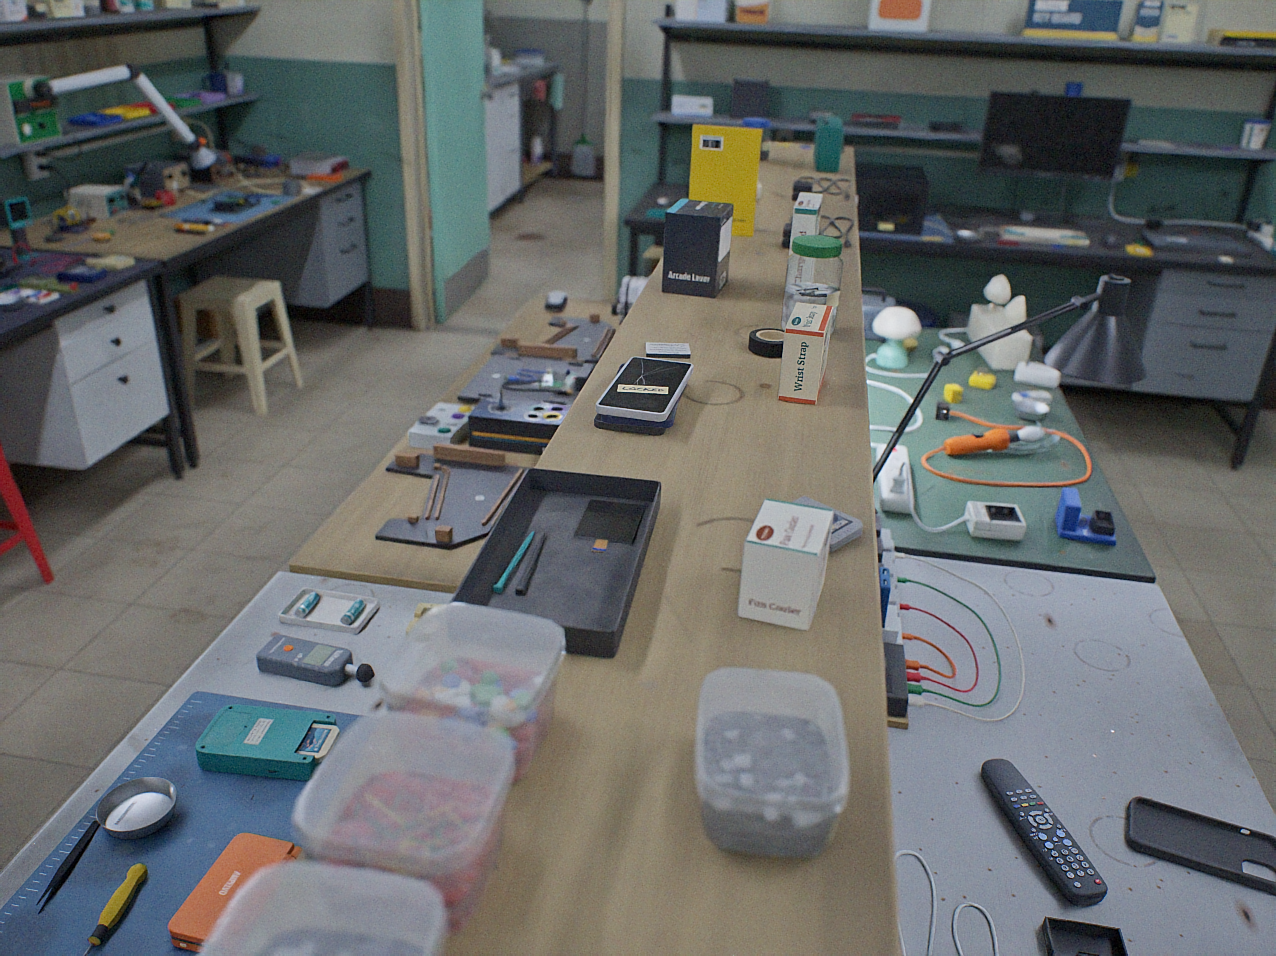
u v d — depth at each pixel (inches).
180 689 52.37
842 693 25.80
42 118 133.50
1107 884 43.21
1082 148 150.61
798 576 27.47
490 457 75.26
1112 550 68.23
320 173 175.80
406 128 180.39
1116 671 56.41
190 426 140.43
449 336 195.10
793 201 78.27
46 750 92.75
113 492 136.05
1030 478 77.46
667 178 176.88
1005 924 41.22
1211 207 163.83
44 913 40.04
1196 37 154.16
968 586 63.63
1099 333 63.41
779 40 163.35
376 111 180.66
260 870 41.16
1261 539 135.38
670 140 173.98
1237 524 138.86
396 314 196.79
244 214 151.02
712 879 20.45
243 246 175.48
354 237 184.08
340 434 154.53
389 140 182.43
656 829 21.57
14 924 39.55
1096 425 167.53
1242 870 43.89
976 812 46.63
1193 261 141.26
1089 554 67.65
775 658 26.99
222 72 177.72
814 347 41.41
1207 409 175.37
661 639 27.57
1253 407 149.48
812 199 54.14
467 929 19.21
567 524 32.72
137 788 45.21
